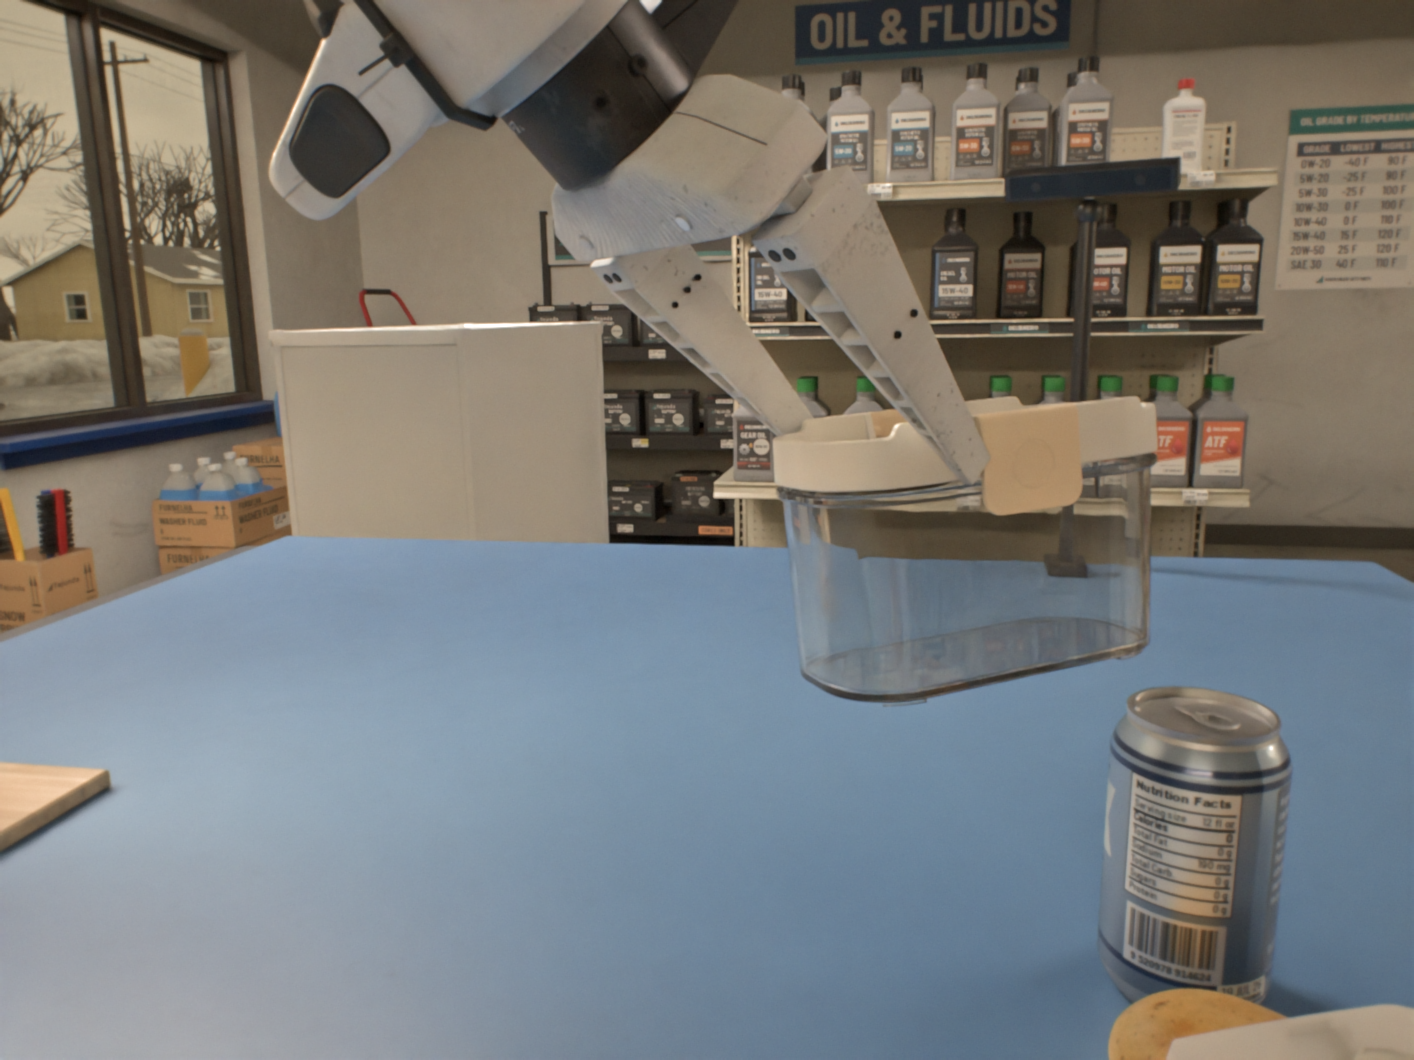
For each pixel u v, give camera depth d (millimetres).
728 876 534
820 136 294
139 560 3983
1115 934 428
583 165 307
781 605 1020
